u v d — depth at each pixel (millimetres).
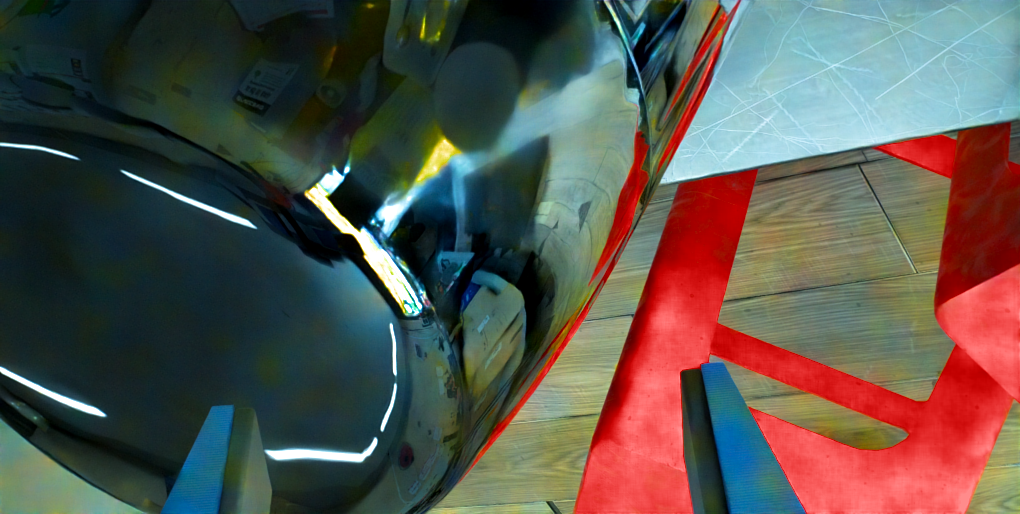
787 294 1754
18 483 1118
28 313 236
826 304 1742
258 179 207
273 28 212
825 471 1245
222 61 209
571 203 237
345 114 212
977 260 1020
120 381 238
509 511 2214
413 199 215
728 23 282
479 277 223
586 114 238
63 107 209
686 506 1268
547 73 232
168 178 208
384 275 213
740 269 1756
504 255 226
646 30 251
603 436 1256
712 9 272
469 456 238
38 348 241
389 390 221
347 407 224
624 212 254
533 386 250
